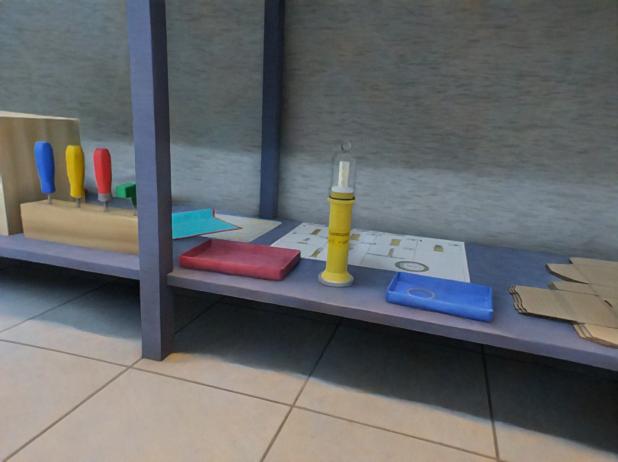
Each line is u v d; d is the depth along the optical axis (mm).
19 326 901
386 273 849
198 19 1227
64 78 1393
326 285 769
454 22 1050
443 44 1066
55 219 904
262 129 1174
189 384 739
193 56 1255
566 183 1057
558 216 1077
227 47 1221
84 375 750
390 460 603
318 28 1141
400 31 1087
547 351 619
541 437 672
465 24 1044
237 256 885
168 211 757
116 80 1343
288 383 756
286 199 1270
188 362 802
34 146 969
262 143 1183
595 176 1037
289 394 727
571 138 1034
